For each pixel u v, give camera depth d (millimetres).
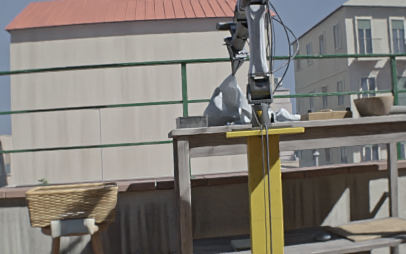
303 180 2251
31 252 2097
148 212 2164
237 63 1839
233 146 1672
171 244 2171
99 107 2246
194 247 1941
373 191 2291
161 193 2174
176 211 2089
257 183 1409
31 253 2096
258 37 1453
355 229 1976
